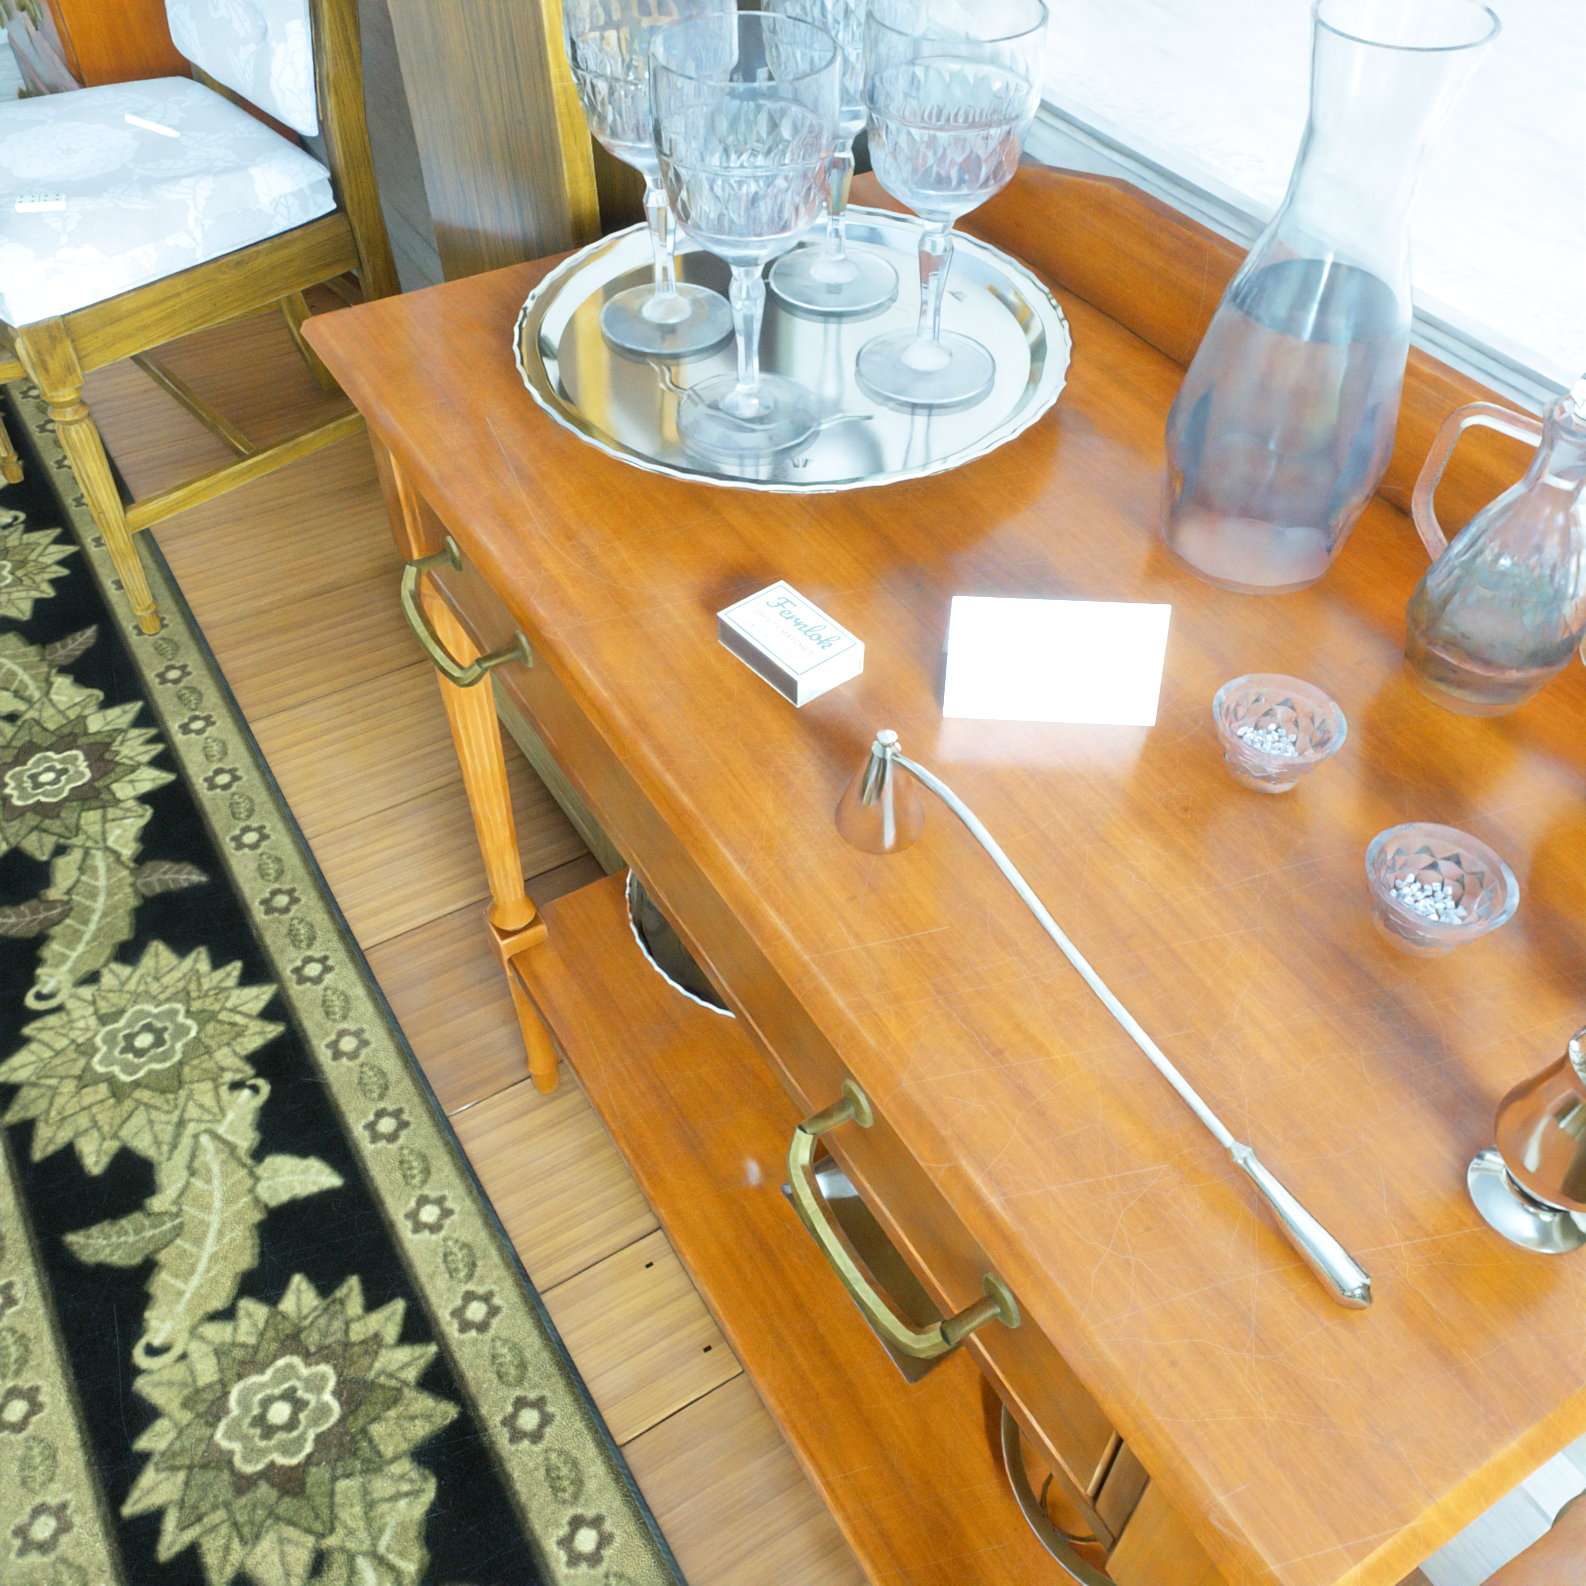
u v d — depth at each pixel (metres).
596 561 0.694
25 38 2.512
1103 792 0.593
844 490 0.689
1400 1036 0.513
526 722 1.635
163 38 2.209
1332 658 0.651
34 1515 1.145
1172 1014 0.518
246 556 1.985
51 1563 1.122
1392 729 0.620
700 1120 1.122
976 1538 0.921
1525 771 0.604
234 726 1.746
